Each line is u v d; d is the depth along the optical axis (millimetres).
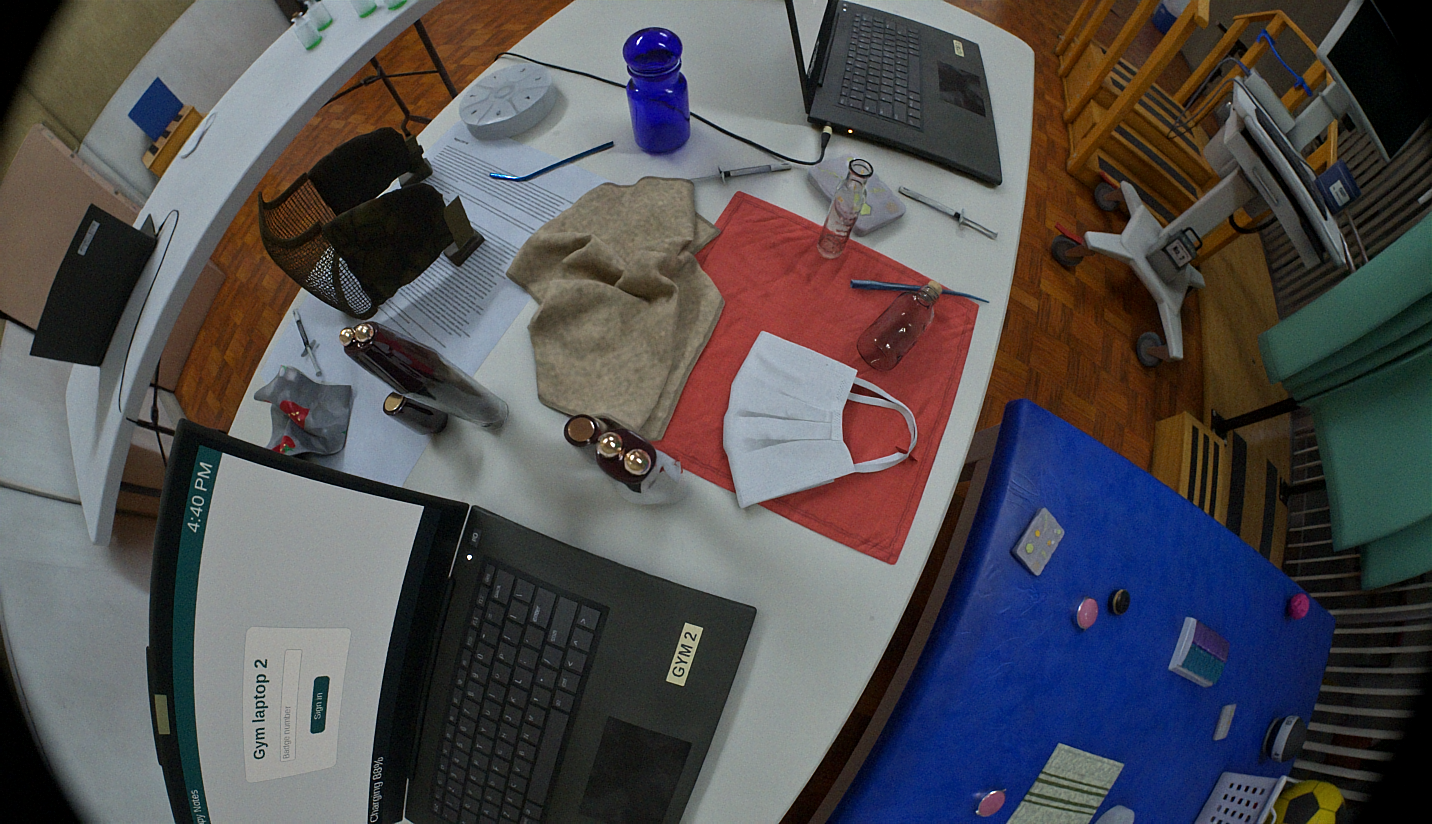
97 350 360
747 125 462
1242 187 669
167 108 812
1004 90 511
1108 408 1136
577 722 290
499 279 406
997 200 444
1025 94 513
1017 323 1205
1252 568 552
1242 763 384
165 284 428
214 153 524
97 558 296
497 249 416
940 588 699
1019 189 451
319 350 387
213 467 133
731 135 454
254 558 156
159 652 86
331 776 182
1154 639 535
